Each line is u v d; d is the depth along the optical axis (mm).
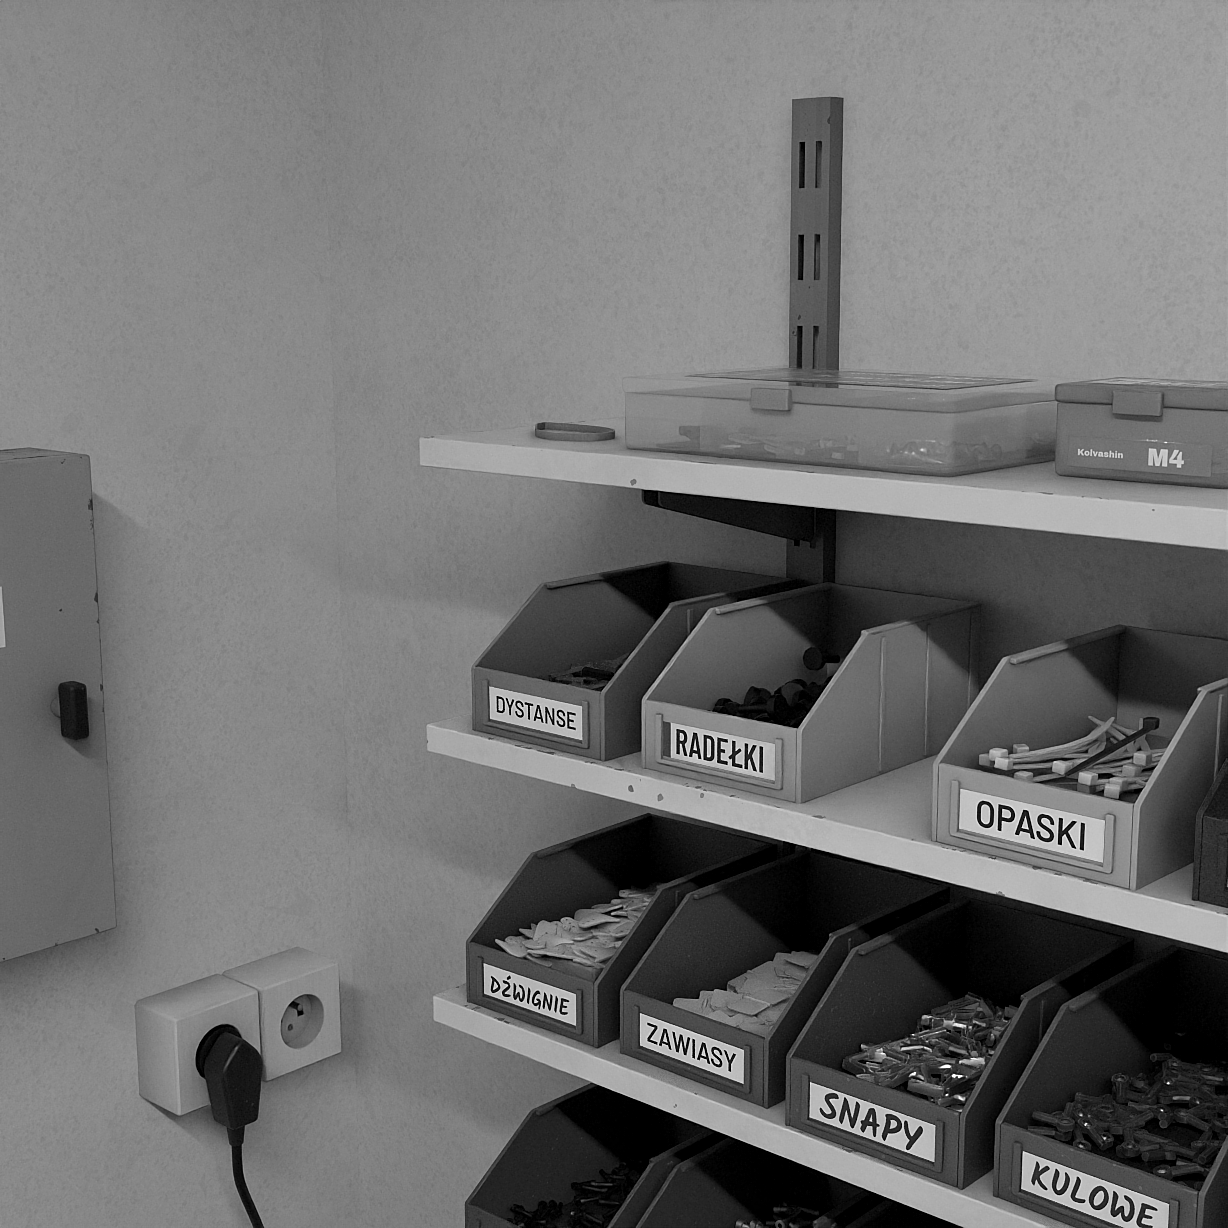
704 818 926
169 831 1303
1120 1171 804
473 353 1258
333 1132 1450
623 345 1168
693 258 1121
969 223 993
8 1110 1236
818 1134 910
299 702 1374
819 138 1034
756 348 1099
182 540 1281
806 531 1069
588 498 1206
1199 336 917
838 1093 897
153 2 1214
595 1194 1159
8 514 1105
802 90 1051
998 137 974
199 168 1255
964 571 1025
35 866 1148
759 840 1124
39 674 1133
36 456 1131
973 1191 857
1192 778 800
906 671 955
